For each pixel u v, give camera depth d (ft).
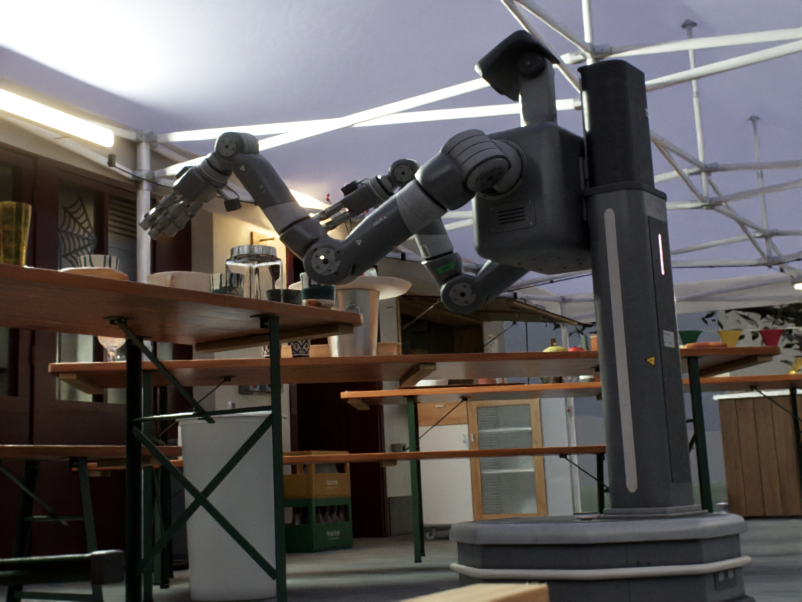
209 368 11.513
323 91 17.404
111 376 11.931
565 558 6.292
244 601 10.883
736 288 31.575
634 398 6.733
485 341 30.194
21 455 8.646
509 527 6.480
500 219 7.144
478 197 7.261
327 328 8.757
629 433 6.720
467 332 30.189
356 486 24.175
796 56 19.813
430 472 22.103
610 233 6.962
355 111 18.369
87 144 16.090
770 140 26.412
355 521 24.099
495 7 16.871
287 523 20.165
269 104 17.321
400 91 18.131
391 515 24.193
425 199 6.930
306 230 7.156
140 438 8.835
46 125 14.813
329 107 17.982
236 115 17.409
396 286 11.887
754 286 31.384
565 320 27.958
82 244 18.095
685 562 6.314
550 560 6.339
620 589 6.222
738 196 19.439
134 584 8.733
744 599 6.654
